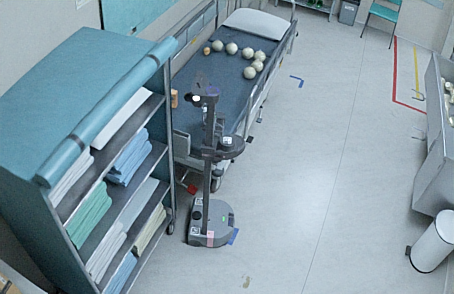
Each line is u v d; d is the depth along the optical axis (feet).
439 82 9.478
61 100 4.648
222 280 8.517
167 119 6.650
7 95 4.689
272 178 10.676
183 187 10.281
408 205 10.234
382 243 9.345
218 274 8.617
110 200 6.078
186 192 10.175
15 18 4.541
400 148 11.830
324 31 16.756
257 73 9.890
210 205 9.306
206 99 5.751
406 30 17.025
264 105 12.784
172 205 8.557
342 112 12.834
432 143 8.480
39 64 5.197
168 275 8.510
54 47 5.716
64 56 5.343
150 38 8.813
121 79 4.988
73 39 5.686
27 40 5.010
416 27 16.628
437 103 9.093
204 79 5.968
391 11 15.980
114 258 6.750
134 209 7.503
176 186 10.288
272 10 17.795
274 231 9.506
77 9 5.888
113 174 6.266
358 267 8.854
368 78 14.425
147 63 4.942
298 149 11.497
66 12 5.644
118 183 6.438
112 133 5.483
